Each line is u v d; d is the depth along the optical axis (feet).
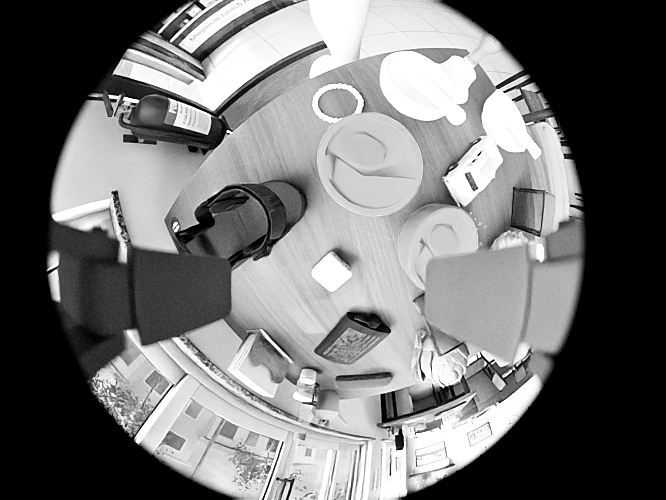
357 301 0.780
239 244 0.691
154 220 0.898
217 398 0.737
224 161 0.674
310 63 1.732
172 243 1.024
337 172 0.437
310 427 1.011
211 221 0.680
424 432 2.462
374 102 0.488
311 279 0.783
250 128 0.605
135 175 0.734
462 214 0.385
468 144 0.441
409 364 0.902
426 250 0.455
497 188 0.455
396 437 1.863
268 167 0.653
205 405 0.603
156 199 0.952
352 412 1.895
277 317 0.911
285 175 0.653
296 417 0.984
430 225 0.433
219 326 1.117
